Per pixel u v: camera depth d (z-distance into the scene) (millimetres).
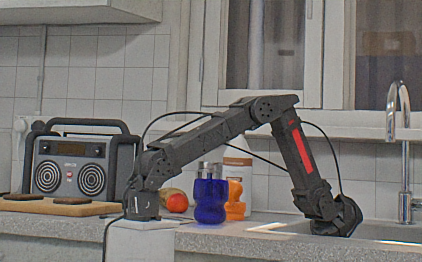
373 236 2144
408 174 2176
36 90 2759
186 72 2628
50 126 2460
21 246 2021
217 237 1786
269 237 1773
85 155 2325
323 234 1861
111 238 1636
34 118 2701
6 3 2463
